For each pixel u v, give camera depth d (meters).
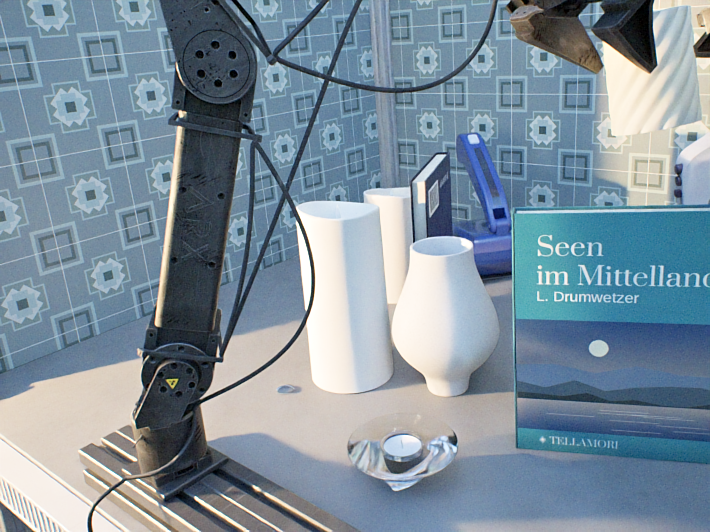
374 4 1.397
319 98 0.557
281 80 1.265
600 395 0.683
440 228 0.937
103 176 1.044
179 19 0.511
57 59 0.970
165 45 1.085
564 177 1.261
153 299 1.140
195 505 0.627
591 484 0.665
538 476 0.680
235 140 0.561
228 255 1.238
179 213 0.571
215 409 0.842
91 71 1.007
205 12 0.512
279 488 0.628
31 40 0.942
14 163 0.950
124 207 1.077
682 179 0.938
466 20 1.300
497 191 1.140
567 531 0.610
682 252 0.620
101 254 1.062
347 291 0.807
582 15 1.158
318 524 0.581
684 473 0.671
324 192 1.392
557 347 0.676
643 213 0.616
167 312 0.595
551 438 0.710
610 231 0.627
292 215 1.337
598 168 1.215
